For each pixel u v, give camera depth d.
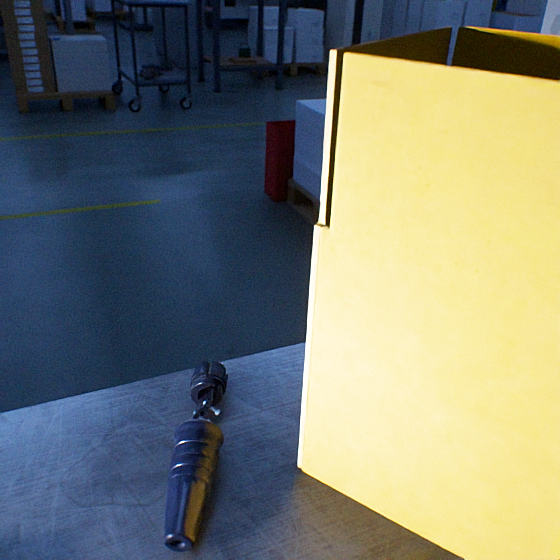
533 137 0.201
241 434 0.372
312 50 6.427
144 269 2.408
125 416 0.383
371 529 0.315
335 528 0.315
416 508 0.307
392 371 0.279
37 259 2.445
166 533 0.291
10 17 4.253
